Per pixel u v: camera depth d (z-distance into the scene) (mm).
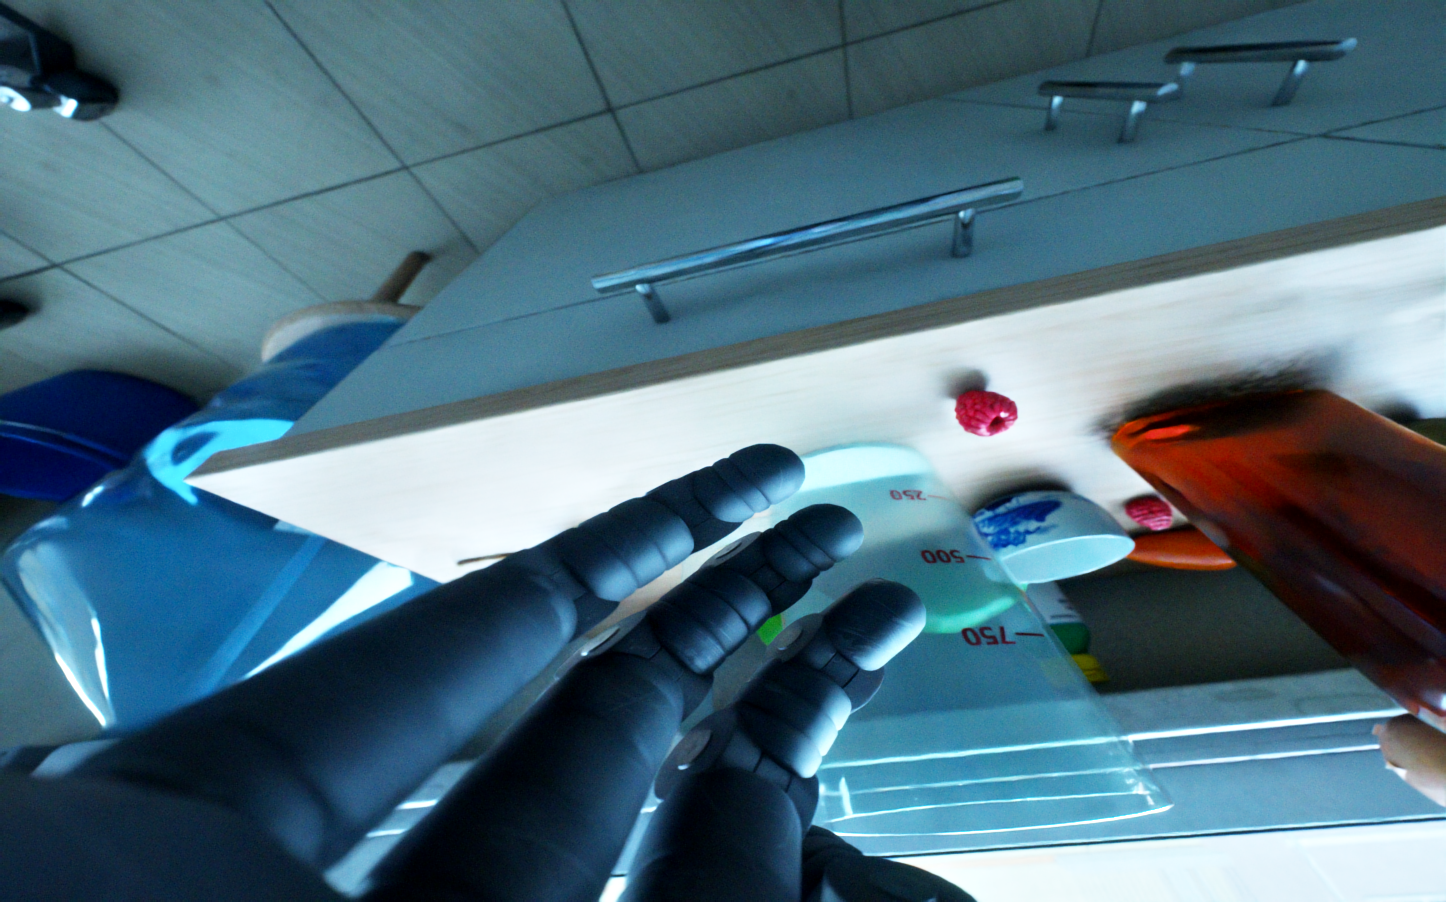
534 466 224
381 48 602
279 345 510
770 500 95
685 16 599
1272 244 165
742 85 664
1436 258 163
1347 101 283
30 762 527
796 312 226
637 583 84
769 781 72
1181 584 426
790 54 639
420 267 802
